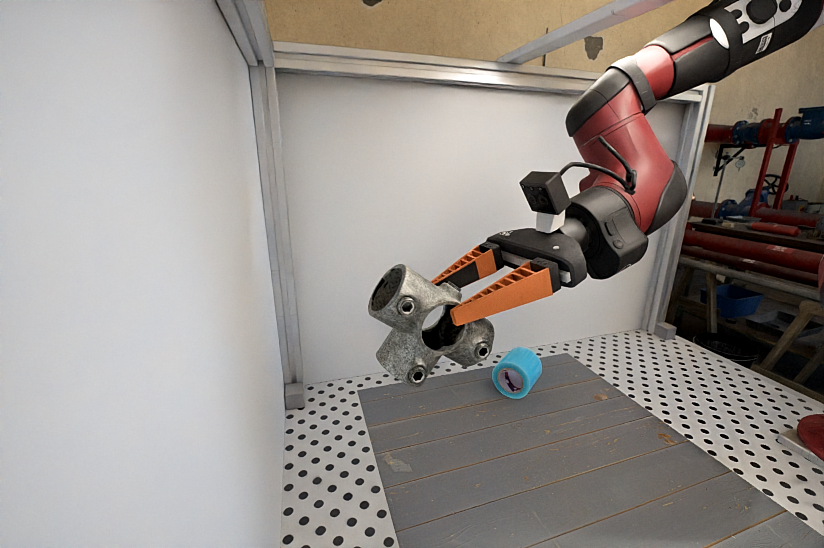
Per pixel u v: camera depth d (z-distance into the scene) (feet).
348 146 2.284
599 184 1.465
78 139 0.350
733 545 1.533
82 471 0.313
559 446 2.089
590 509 1.705
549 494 1.784
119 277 0.409
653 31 13.539
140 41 0.518
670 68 1.446
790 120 12.596
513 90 2.506
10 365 0.248
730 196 17.471
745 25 1.381
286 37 9.886
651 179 1.422
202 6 0.934
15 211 0.264
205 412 0.682
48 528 0.267
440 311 2.826
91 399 0.336
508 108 2.532
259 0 1.138
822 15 1.415
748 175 17.481
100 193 0.383
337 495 1.776
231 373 0.928
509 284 1.186
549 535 1.584
